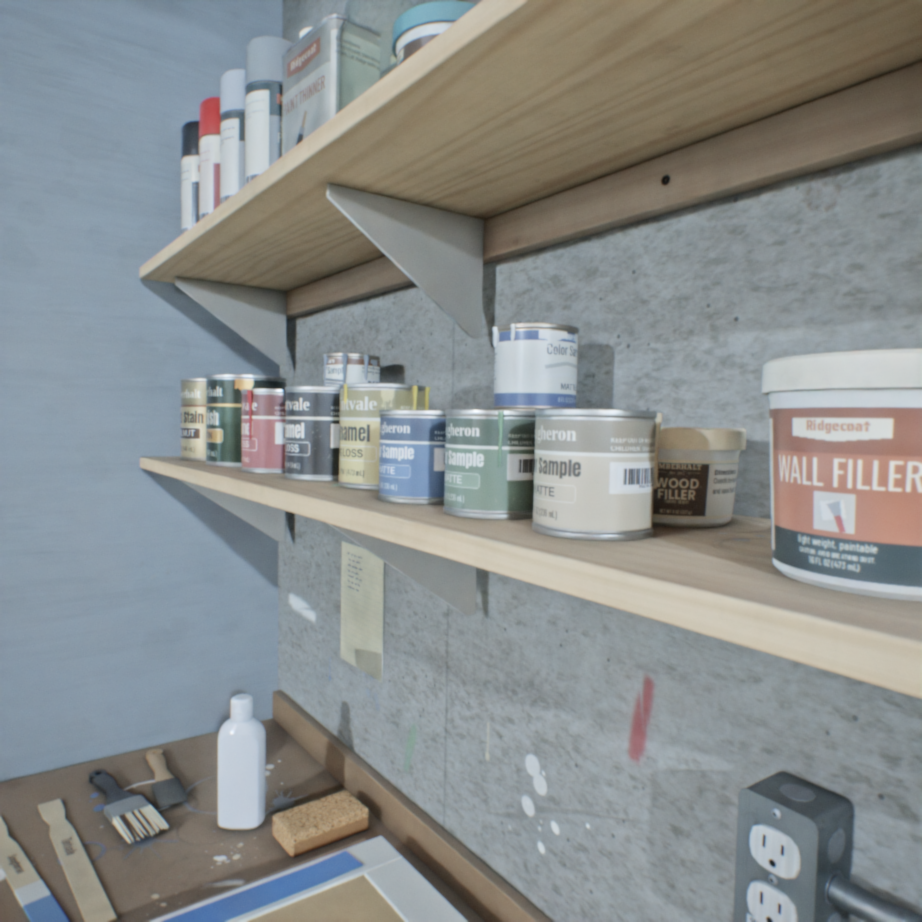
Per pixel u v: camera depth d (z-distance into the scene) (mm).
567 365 589
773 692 513
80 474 1102
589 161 581
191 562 1208
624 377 623
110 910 773
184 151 1035
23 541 1062
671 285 581
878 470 269
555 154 567
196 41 1167
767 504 515
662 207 564
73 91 1068
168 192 1155
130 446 1142
